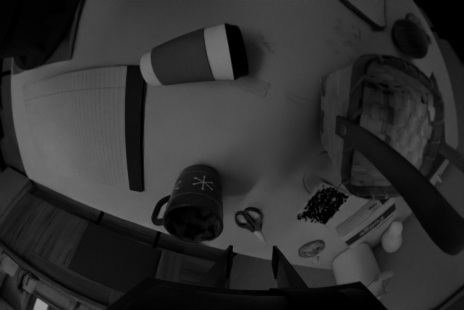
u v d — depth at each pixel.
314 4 0.069
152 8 0.096
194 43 0.101
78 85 0.154
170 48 0.107
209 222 0.254
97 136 0.216
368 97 0.135
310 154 0.226
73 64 0.132
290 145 0.221
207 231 0.243
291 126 0.201
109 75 0.152
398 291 0.259
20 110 0.156
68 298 1.186
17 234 0.862
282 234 0.369
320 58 0.125
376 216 0.263
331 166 0.235
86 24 0.091
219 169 0.261
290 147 0.224
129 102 0.182
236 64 0.112
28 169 0.267
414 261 0.237
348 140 0.099
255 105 0.188
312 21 0.090
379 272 0.297
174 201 0.196
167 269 1.451
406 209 0.280
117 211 0.349
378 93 0.124
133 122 0.203
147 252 0.697
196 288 0.069
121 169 0.260
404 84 0.059
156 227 0.377
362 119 0.163
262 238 0.375
